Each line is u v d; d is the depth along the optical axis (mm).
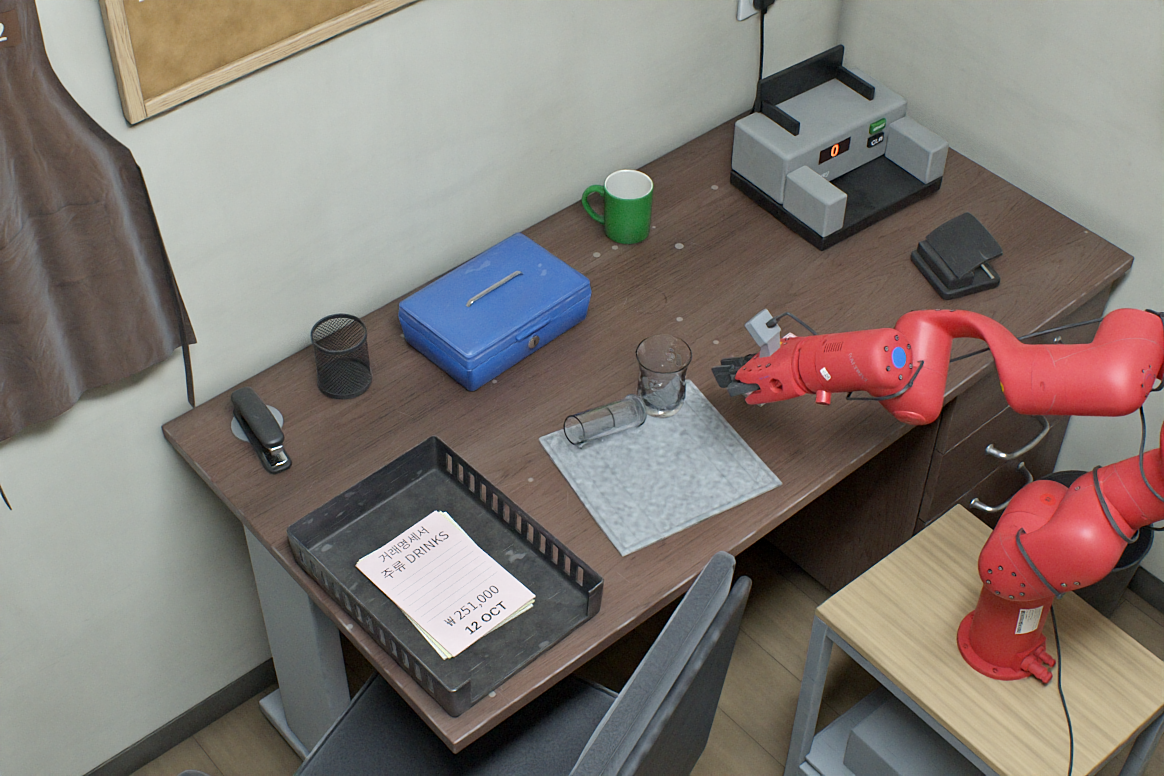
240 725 2781
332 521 2134
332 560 2114
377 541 2137
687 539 2135
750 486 2196
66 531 2297
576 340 2421
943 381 1973
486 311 2350
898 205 2619
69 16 1842
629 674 2848
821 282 2508
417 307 2359
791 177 2544
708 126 2803
